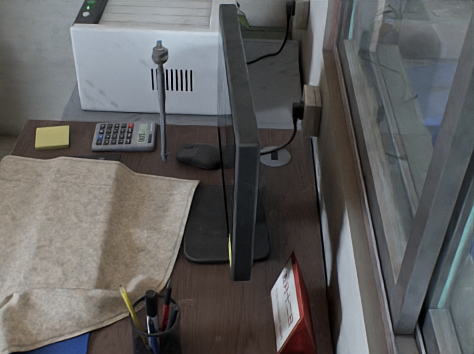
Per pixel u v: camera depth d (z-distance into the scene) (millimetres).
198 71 1568
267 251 1243
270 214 1343
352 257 967
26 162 1453
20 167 1439
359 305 899
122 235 1273
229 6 1249
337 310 1084
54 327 1093
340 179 1109
